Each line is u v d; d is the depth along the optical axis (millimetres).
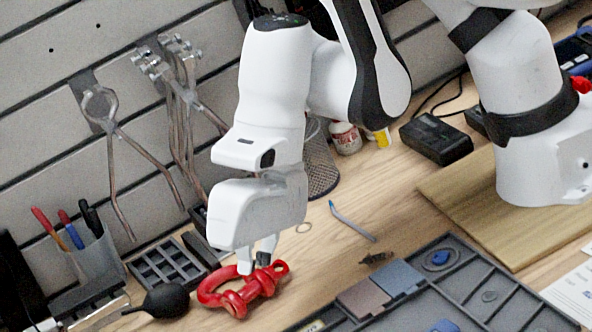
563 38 2057
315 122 1999
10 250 1926
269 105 1607
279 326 1756
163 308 1827
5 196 1910
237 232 1586
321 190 1983
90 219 1899
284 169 1705
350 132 2042
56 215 1954
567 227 1704
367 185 1972
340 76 1629
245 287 1798
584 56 1986
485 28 1672
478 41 1674
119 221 2001
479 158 1911
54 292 1996
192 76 1836
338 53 1652
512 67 1670
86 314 1856
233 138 1613
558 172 1728
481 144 1959
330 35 2011
